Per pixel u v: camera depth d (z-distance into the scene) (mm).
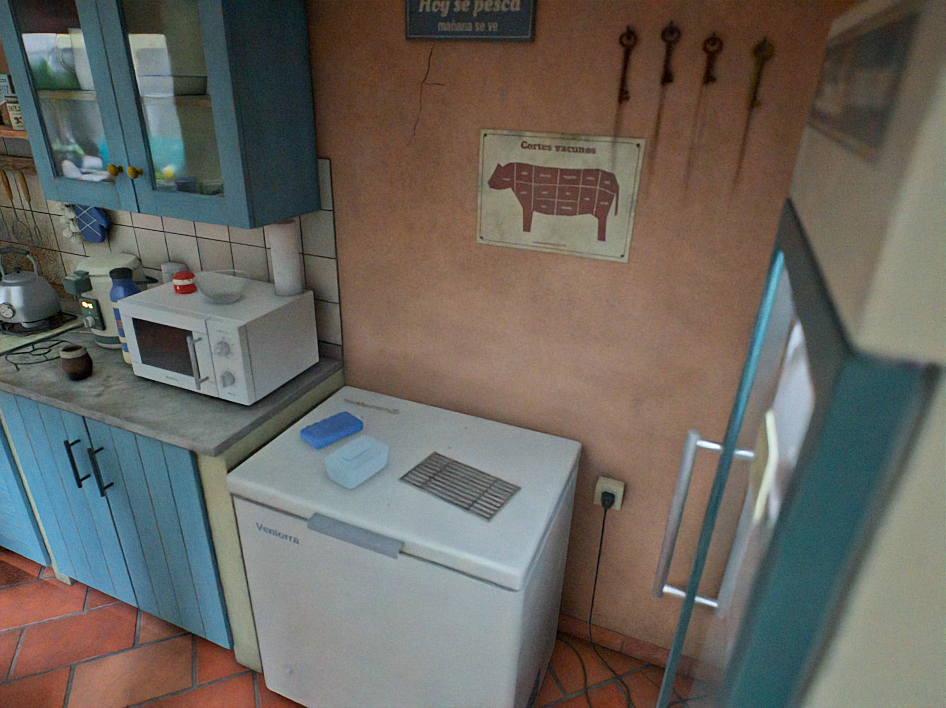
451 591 1344
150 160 1608
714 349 1525
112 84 1552
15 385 1793
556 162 1496
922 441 356
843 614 425
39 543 2168
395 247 1778
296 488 1467
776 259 841
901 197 316
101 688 1879
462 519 1381
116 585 2052
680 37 1293
